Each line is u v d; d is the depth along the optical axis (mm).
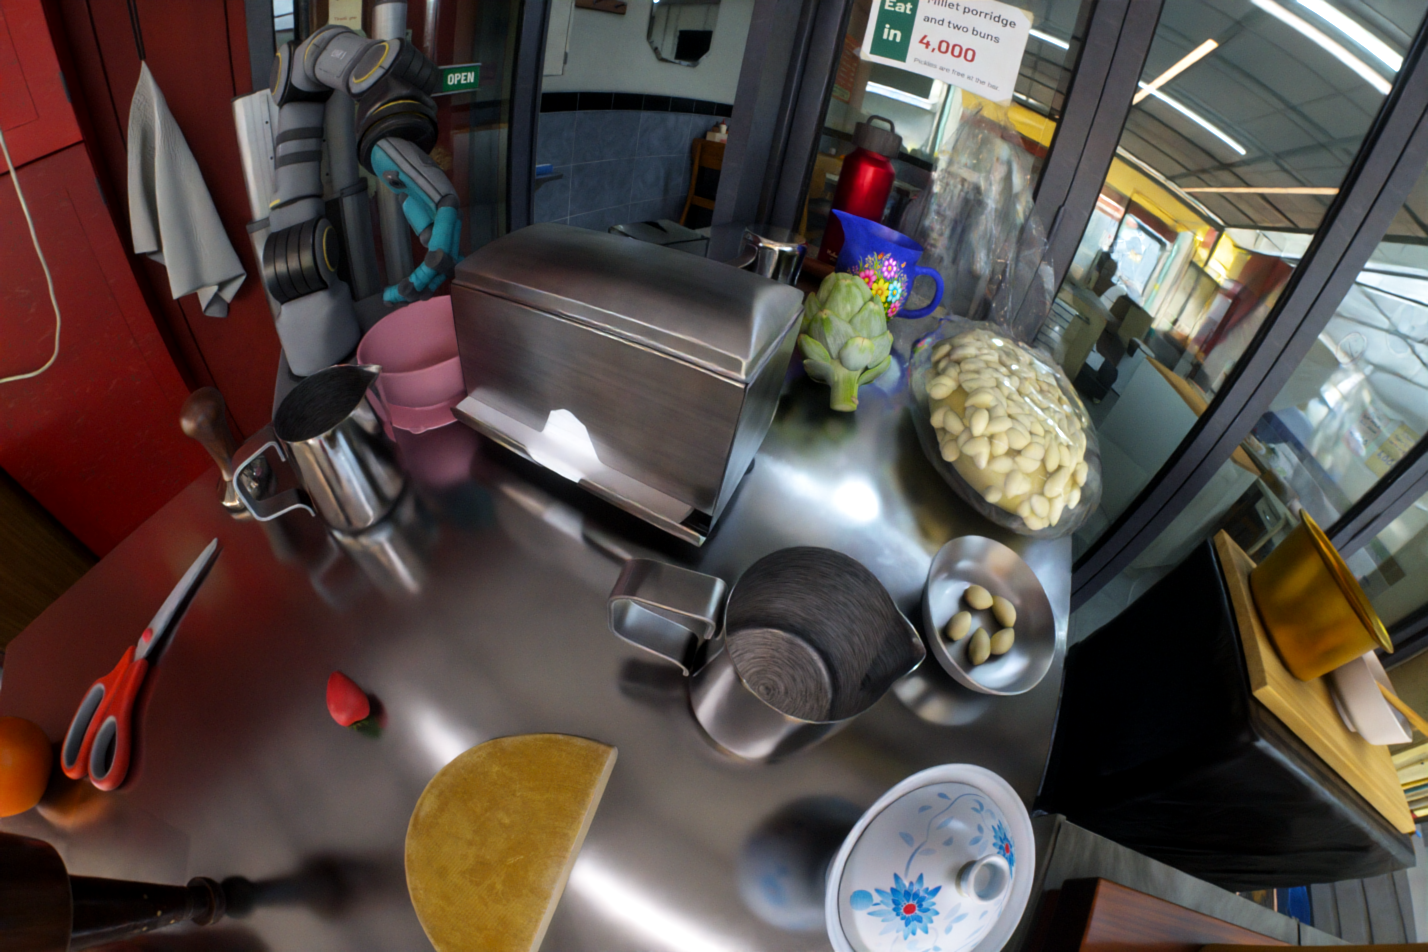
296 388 194
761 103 615
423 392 271
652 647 188
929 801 116
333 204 450
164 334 455
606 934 109
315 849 92
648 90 1979
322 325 413
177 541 162
